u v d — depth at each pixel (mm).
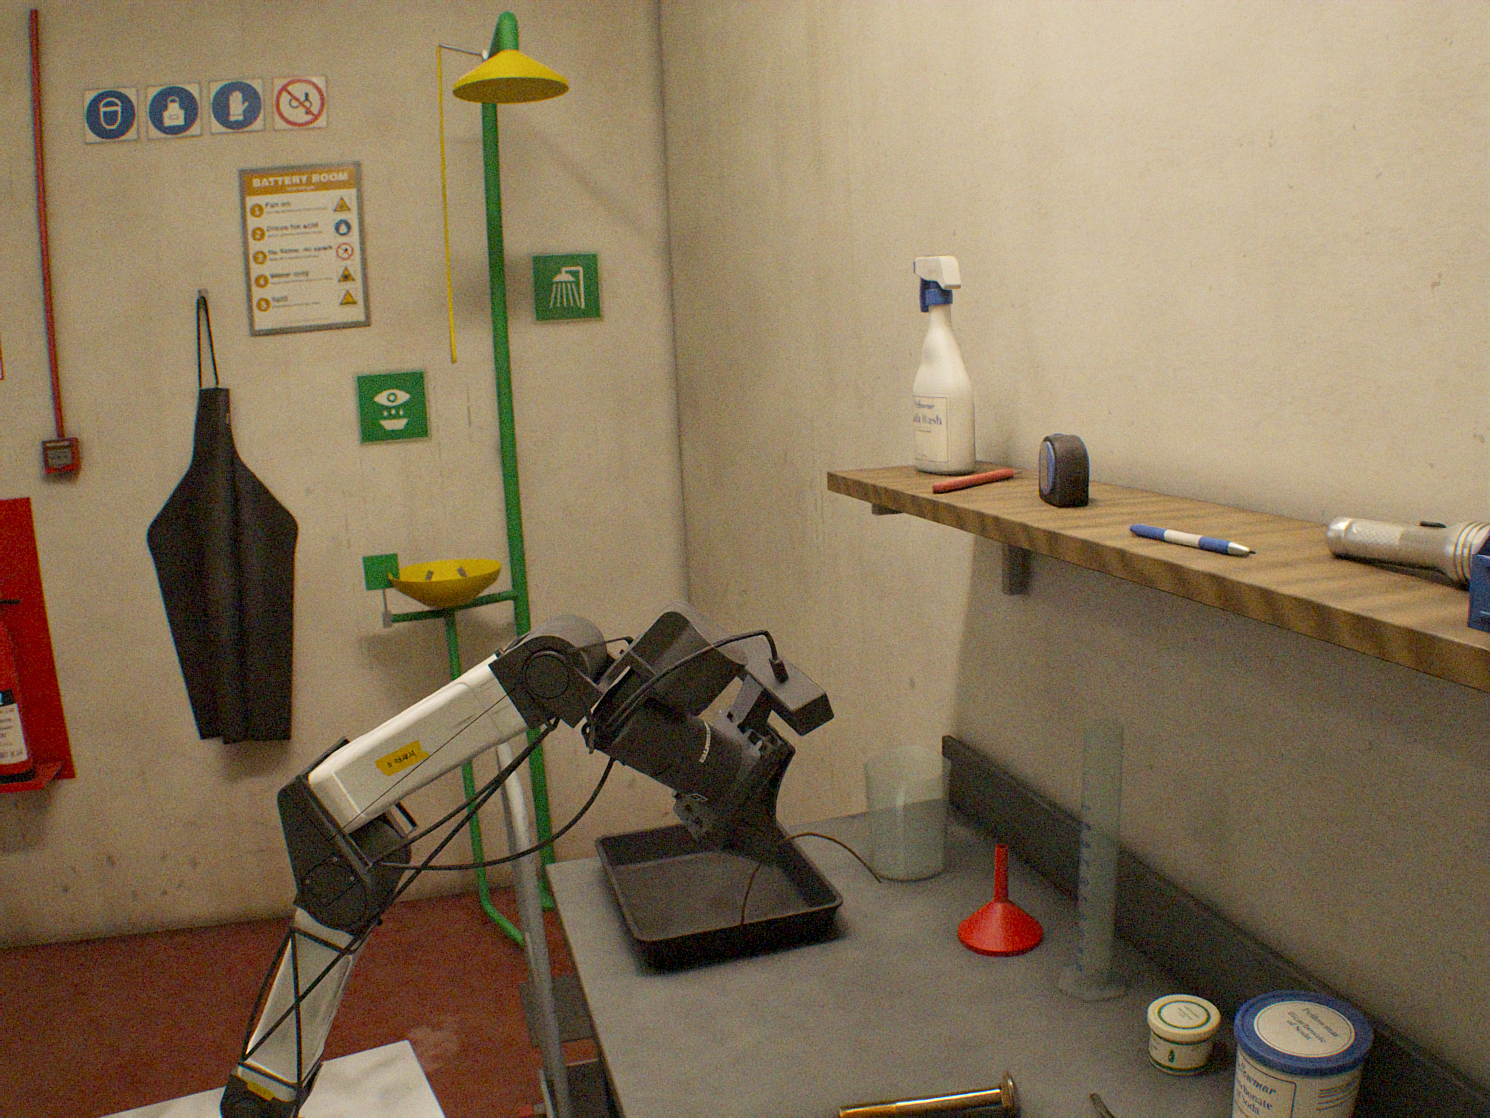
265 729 2921
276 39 2763
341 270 2919
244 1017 2595
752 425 2587
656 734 813
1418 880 871
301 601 3027
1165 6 1061
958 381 1360
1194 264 1083
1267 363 1001
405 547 3098
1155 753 1232
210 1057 2417
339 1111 1063
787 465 2375
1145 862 1265
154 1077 2324
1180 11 1041
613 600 3313
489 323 3076
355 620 3083
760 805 899
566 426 3190
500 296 2941
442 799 3239
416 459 3071
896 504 1278
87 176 2664
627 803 3424
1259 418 1021
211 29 2703
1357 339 891
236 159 2785
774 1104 1011
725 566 2939
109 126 2659
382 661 3125
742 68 2398
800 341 2221
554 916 3145
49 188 2636
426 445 3074
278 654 2944
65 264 2683
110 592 2851
